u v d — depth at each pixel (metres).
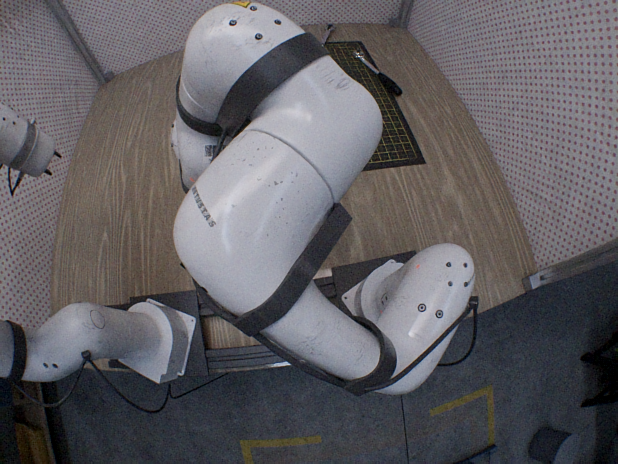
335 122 0.150
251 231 0.129
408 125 0.709
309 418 1.138
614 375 0.861
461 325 1.303
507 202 0.633
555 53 0.339
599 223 0.344
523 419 1.046
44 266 0.518
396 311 0.240
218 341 0.511
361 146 0.164
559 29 0.296
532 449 0.916
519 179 0.598
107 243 0.580
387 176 0.649
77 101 0.691
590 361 1.043
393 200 0.627
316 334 0.149
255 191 0.131
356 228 0.601
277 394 1.184
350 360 0.163
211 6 0.733
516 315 1.305
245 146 0.141
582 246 0.400
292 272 0.139
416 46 0.880
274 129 0.143
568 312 1.283
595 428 0.892
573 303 1.303
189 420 1.099
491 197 0.637
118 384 1.131
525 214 0.597
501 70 0.537
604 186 0.318
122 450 0.959
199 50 0.130
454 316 0.224
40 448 0.638
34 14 0.343
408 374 0.195
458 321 0.218
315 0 0.806
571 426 0.952
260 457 1.042
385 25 0.937
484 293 0.547
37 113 0.482
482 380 1.178
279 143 0.139
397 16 0.905
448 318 0.221
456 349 1.256
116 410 1.064
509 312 1.315
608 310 1.252
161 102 0.755
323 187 0.150
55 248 0.568
